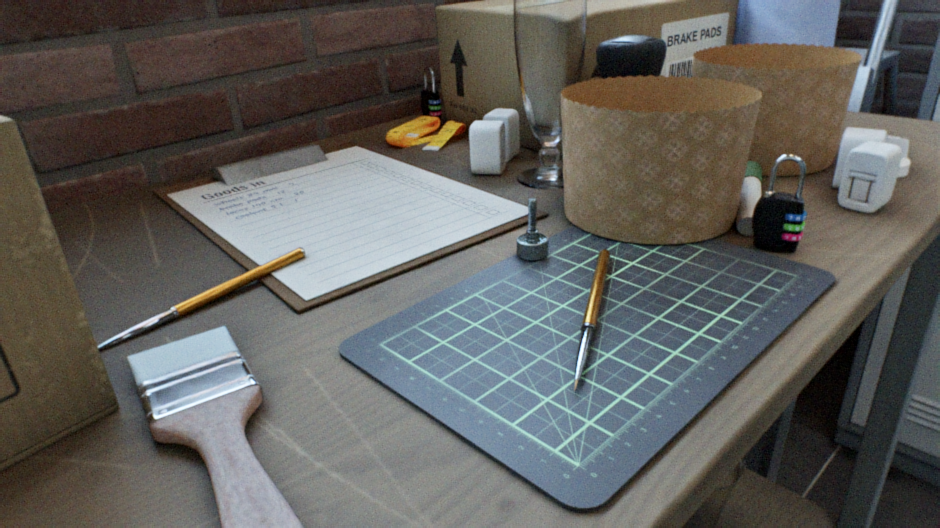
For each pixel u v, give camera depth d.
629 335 0.364
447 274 0.448
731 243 0.463
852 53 0.598
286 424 0.315
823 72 0.541
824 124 0.567
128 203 0.612
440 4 0.931
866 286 0.404
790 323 0.367
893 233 0.470
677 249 0.459
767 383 0.324
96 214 0.590
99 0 0.637
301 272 0.453
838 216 0.502
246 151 0.787
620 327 0.372
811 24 0.702
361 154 0.703
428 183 0.607
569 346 0.357
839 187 0.549
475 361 0.349
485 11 0.683
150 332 0.399
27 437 0.300
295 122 0.825
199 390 0.318
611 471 0.273
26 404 0.296
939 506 1.231
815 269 0.422
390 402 0.326
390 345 0.367
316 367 0.356
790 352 0.346
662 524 0.254
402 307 0.410
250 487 0.264
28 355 0.292
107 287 0.457
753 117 0.446
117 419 0.325
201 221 0.551
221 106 0.750
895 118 0.738
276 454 0.296
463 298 0.412
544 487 0.267
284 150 0.748
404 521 0.258
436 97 0.809
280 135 0.813
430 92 0.807
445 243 0.484
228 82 0.751
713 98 0.525
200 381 0.325
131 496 0.278
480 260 0.465
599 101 0.548
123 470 0.292
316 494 0.273
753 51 0.668
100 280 0.467
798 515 0.959
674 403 0.310
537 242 0.450
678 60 0.711
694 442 0.289
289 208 0.567
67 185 0.663
